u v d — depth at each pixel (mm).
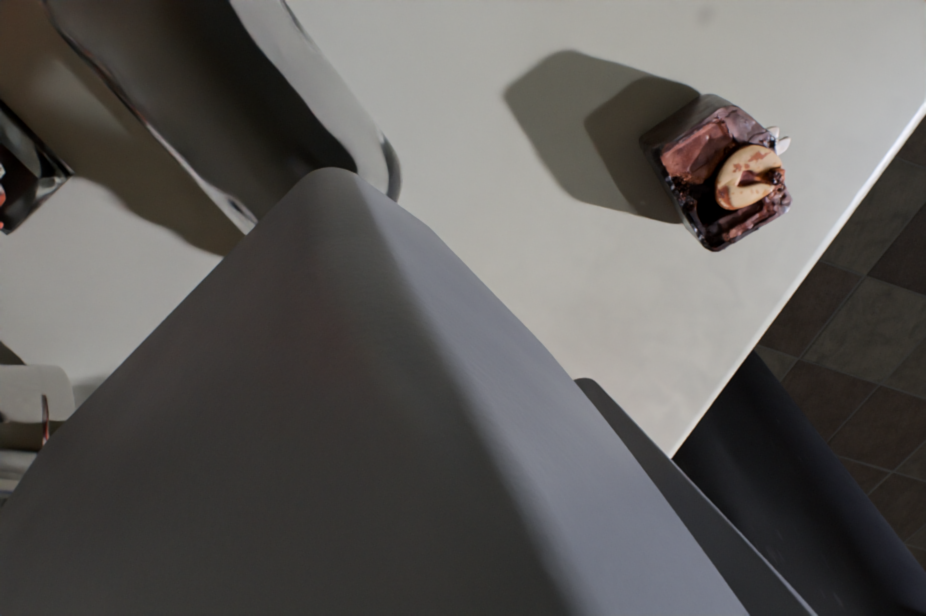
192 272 165
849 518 383
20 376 152
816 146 136
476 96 135
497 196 148
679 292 159
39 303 175
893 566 352
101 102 141
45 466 63
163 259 164
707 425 499
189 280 167
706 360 171
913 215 987
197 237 159
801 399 1209
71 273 168
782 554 380
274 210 57
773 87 130
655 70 130
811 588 354
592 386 94
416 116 138
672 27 125
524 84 133
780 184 127
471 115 138
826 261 1042
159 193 153
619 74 131
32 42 135
